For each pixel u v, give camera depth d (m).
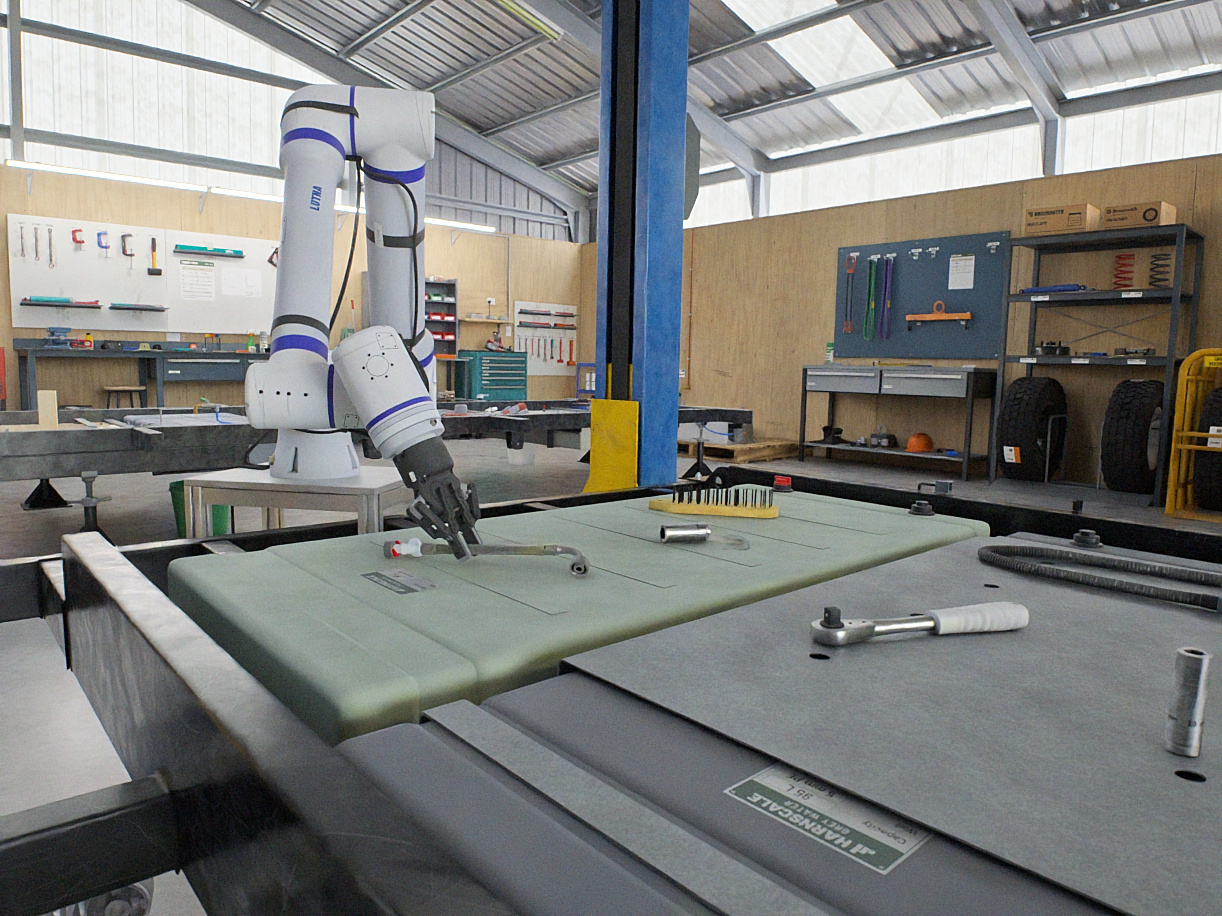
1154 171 5.662
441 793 0.526
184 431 3.597
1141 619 0.908
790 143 8.144
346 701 0.681
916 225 7.043
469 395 9.111
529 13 6.230
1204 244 5.469
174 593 1.080
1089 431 6.114
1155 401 5.250
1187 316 5.576
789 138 8.047
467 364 8.970
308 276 1.267
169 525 4.077
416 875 0.402
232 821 0.560
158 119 7.264
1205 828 0.483
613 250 3.186
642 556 1.195
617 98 3.001
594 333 10.333
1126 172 5.797
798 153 8.124
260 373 1.177
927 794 0.524
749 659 0.764
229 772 0.556
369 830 0.440
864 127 7.524
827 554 1.234
